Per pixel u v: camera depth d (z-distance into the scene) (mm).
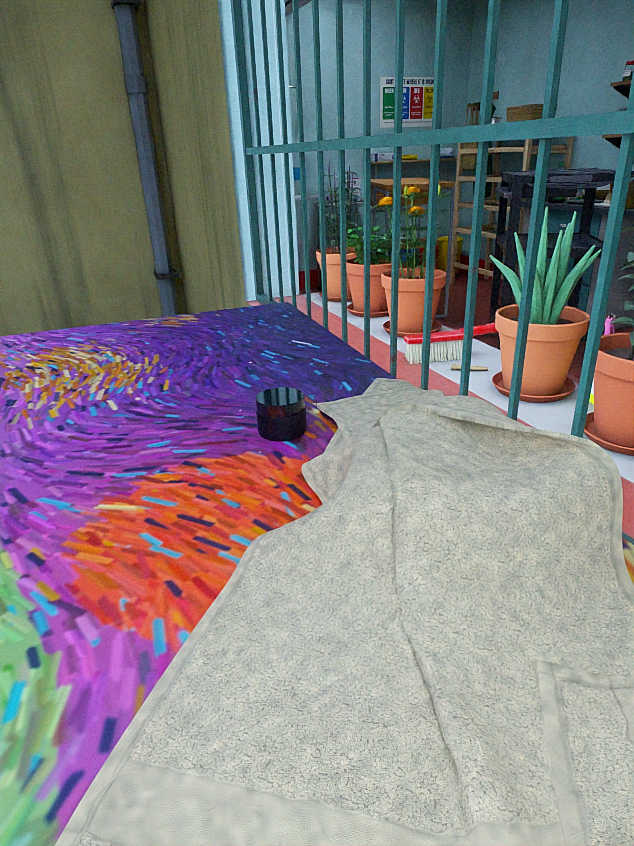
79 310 3116
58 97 2714
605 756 303
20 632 414
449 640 355
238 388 836
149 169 2865
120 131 2862
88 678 375
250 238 1880
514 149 4391
